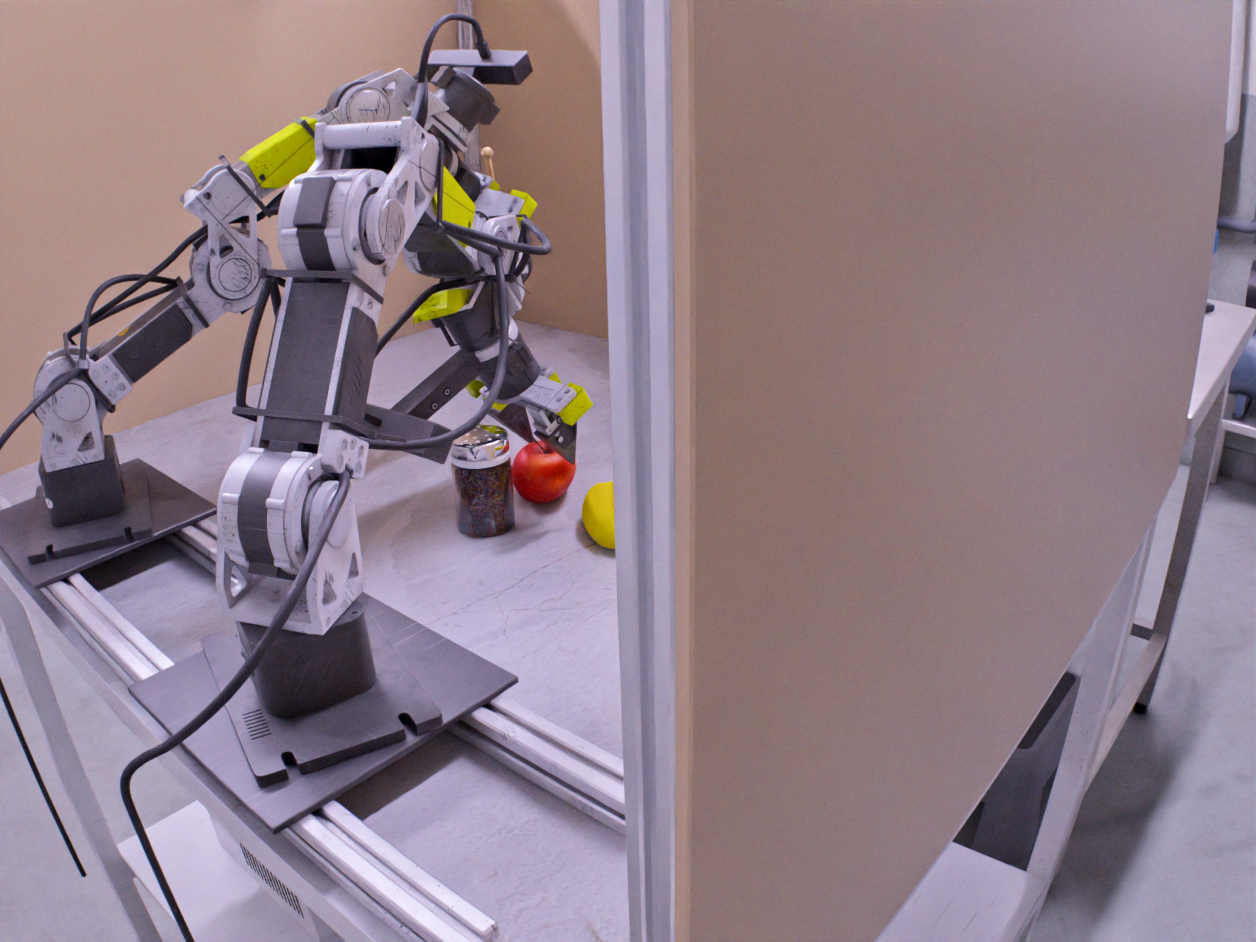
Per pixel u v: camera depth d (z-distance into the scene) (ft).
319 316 2.061
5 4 3.071
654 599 0.838
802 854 1.177
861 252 0.896
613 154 0.710
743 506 0.836
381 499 3.331
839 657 1.091
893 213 0.931
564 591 2.765
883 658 1.208
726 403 0.776
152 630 2.565
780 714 1.005
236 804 1.946
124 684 2.326
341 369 2.026
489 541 3.044
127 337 2.802
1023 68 1.141
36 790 5.613
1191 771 5.642
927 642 1.336
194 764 2.058
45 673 3.760
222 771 1.873
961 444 1.242
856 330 0.924
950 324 1.115
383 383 4.450
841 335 0.902
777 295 0.797
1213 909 4.561
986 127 1.078
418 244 2.596
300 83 4.252
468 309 2.833
